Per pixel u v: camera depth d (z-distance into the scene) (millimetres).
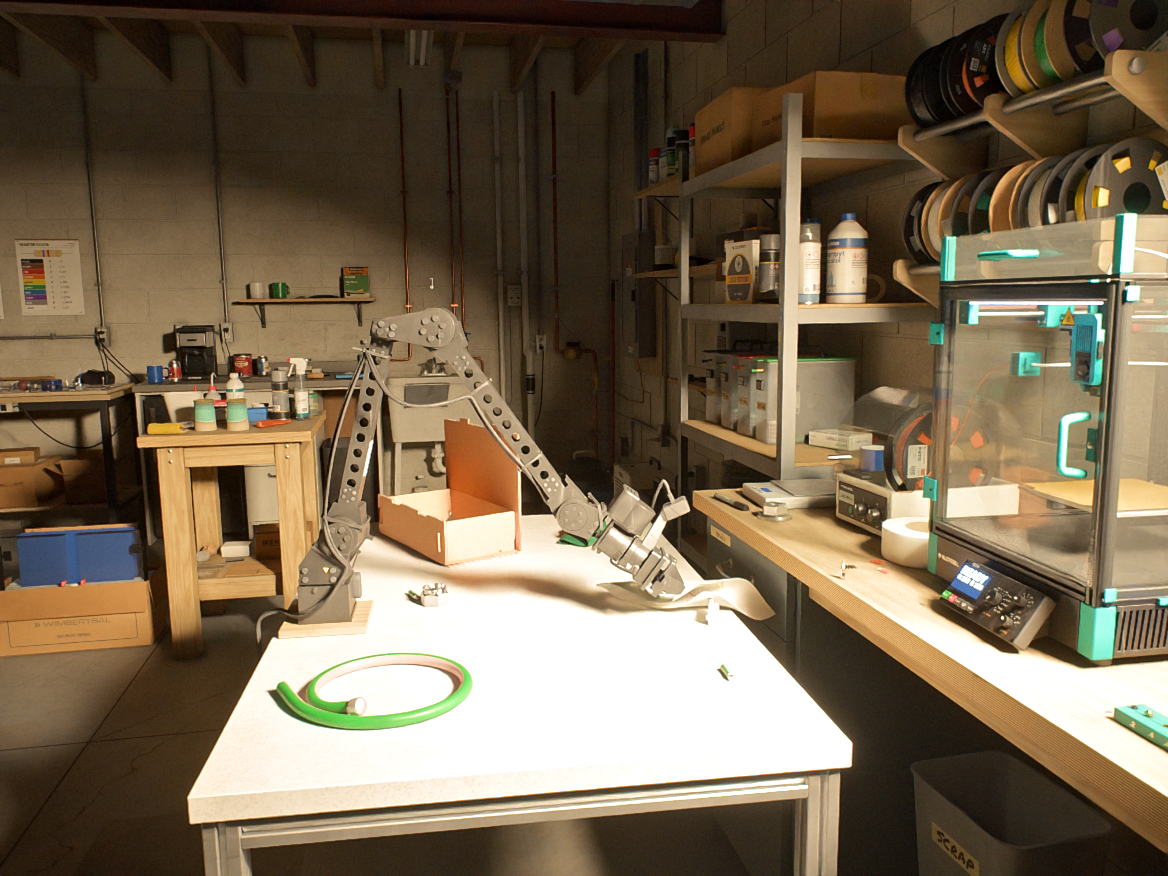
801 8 3091
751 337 3299
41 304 5448
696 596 1618
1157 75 1496
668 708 1276
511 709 1279
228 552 3879
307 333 5765
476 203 5850
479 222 5875
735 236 2900
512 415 1581
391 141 5700
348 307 5790
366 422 5901
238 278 5641
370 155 5687
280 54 5511
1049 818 1643
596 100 5907
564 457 6199
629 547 1646
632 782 1137
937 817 1631
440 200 5806
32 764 2712
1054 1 1615
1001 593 1219
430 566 1978
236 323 5677
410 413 5376
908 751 1797
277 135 5568
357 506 1598
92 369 5372
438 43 5674
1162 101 1504
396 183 5740
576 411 6169
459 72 5242
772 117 2444
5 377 5417
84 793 2546
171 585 3455
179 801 2500
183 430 3449
